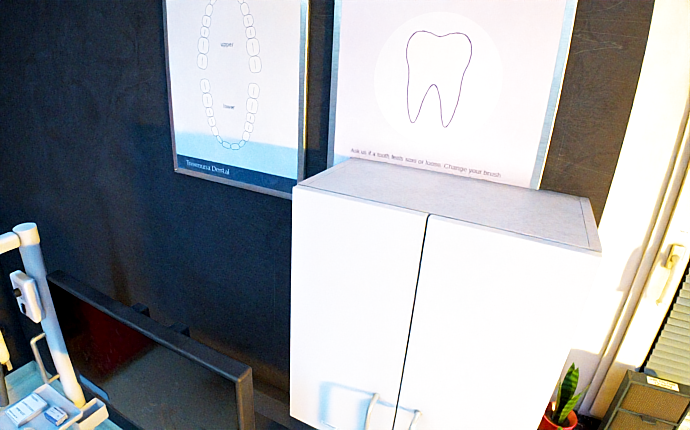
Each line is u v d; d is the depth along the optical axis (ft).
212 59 3.291
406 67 2.590
